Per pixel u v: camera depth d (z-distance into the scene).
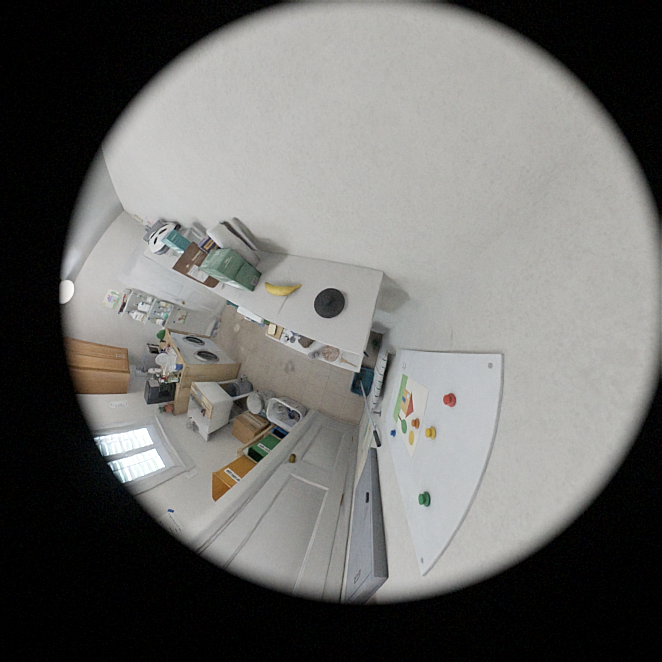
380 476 0.281
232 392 1.250
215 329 1.873
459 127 0.067
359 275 0.405
